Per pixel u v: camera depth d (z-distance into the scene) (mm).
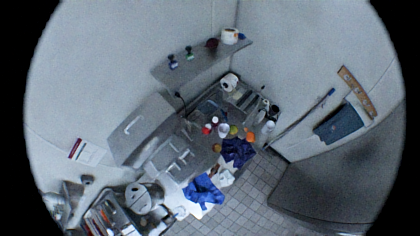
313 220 350
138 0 199
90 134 335
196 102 984
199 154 766
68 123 190
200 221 1131
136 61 400
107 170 530
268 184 1412
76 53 128
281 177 1451
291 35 506
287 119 1047
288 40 549
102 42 208
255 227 1050
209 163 777
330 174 547
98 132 384
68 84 147
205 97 1057
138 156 410
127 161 359
